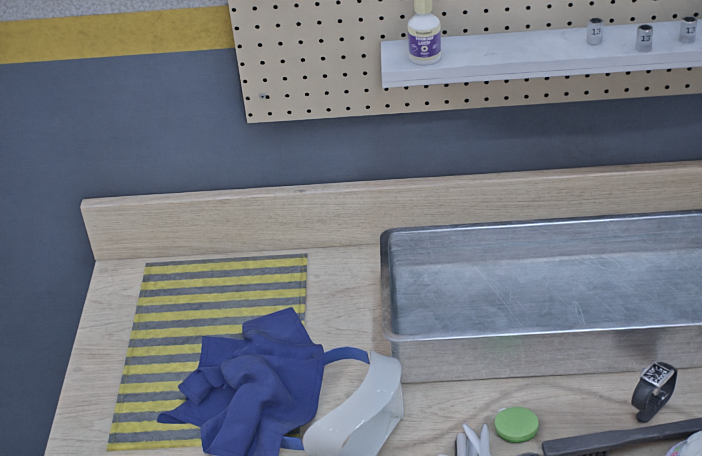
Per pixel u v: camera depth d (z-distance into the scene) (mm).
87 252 1683
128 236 1636
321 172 1591
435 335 1368
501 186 1578
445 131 1548
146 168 1588
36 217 1643
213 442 1337
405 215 1610
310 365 1421
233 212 1608
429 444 1349
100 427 1412
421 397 1408
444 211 1606
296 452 1356
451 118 1535
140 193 1615
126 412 1422
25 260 1693
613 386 1396
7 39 1463
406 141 1558
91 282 1630
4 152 1573
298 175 1595
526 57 1377
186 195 1604
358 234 1632
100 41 1464
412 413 1389
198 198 1596
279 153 1572
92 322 1564
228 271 1617
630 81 1471
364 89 1480
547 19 1416
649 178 1568
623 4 1403
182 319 1546
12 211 1636
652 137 1552
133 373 1474
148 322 1547
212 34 1457
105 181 1603
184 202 1598
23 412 1899
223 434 1335
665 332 1367
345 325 1518
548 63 1343
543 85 1475
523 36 1416
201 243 1644
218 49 1471
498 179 1574
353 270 1604
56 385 1858
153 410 1421
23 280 1718
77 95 1515
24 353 1813
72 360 1509
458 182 1576
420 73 1352
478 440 1317
